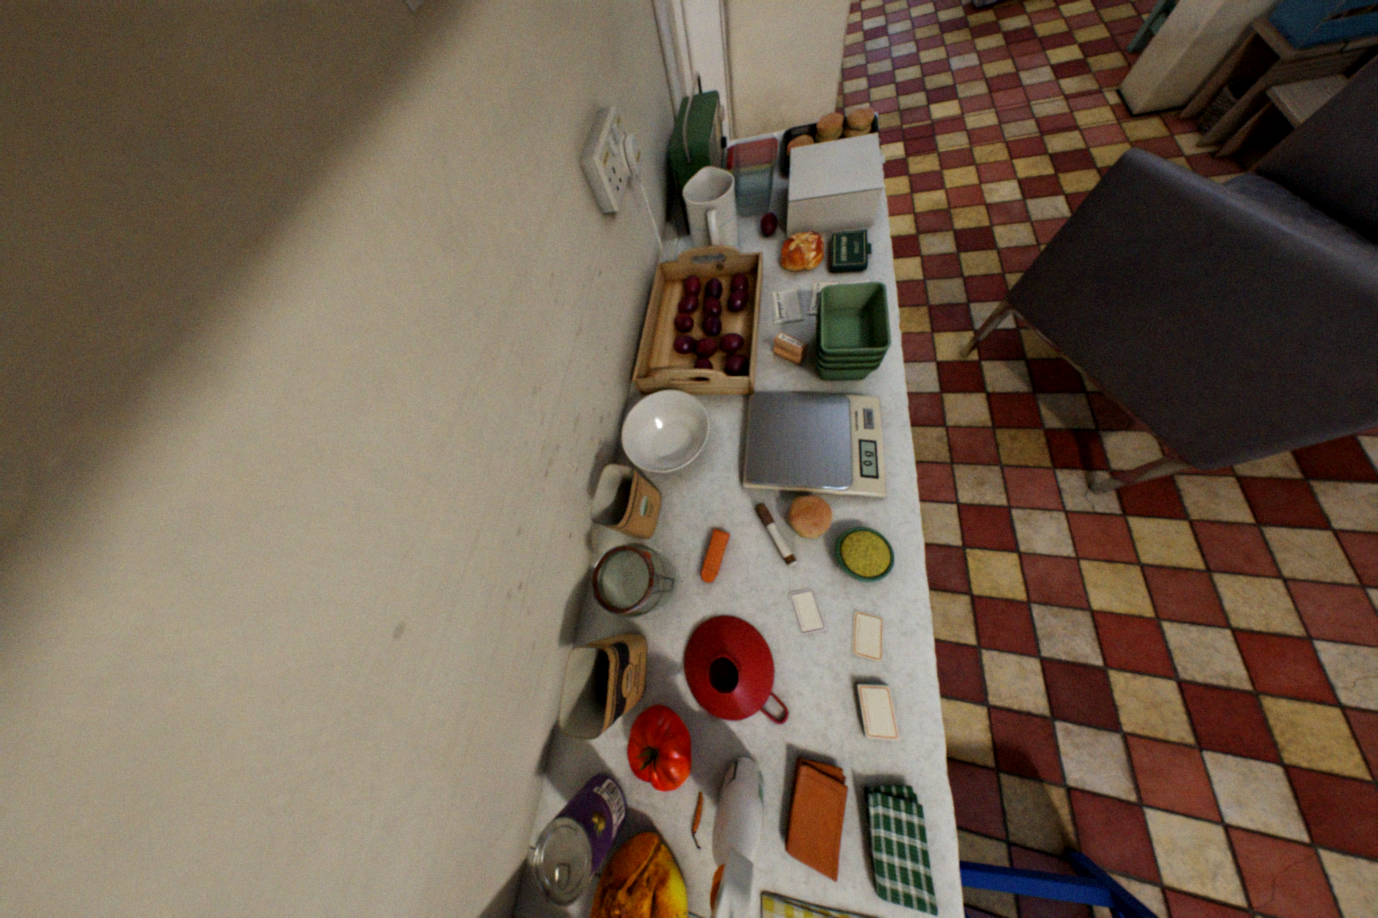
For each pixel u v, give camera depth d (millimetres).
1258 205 638
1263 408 709
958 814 929
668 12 1515
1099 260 860
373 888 293
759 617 531
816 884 412
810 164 769
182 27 182
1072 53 1895
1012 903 852
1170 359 811
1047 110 1783
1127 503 1096
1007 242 1548
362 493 271
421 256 307
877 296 594
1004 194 1649
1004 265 1509
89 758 166
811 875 415
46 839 157
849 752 449
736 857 297
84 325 160
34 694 153
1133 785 880
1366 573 922
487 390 384
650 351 766
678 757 450
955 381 1368
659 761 449
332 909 265
